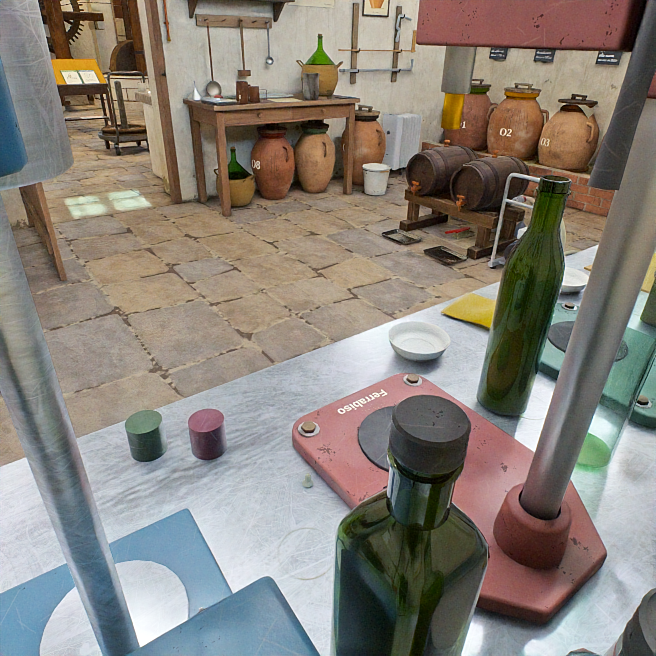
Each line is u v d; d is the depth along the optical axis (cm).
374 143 481.3
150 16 371.4
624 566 43.3
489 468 50.6
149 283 298.3
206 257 336.1
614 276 29.8
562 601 38.9
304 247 354.9
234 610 25.3
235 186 420.3
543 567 40.9
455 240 375.6
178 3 377.6
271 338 246.9
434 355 68.2
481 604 39.3
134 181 506.2
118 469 51.8
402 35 508.2
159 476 51.1
